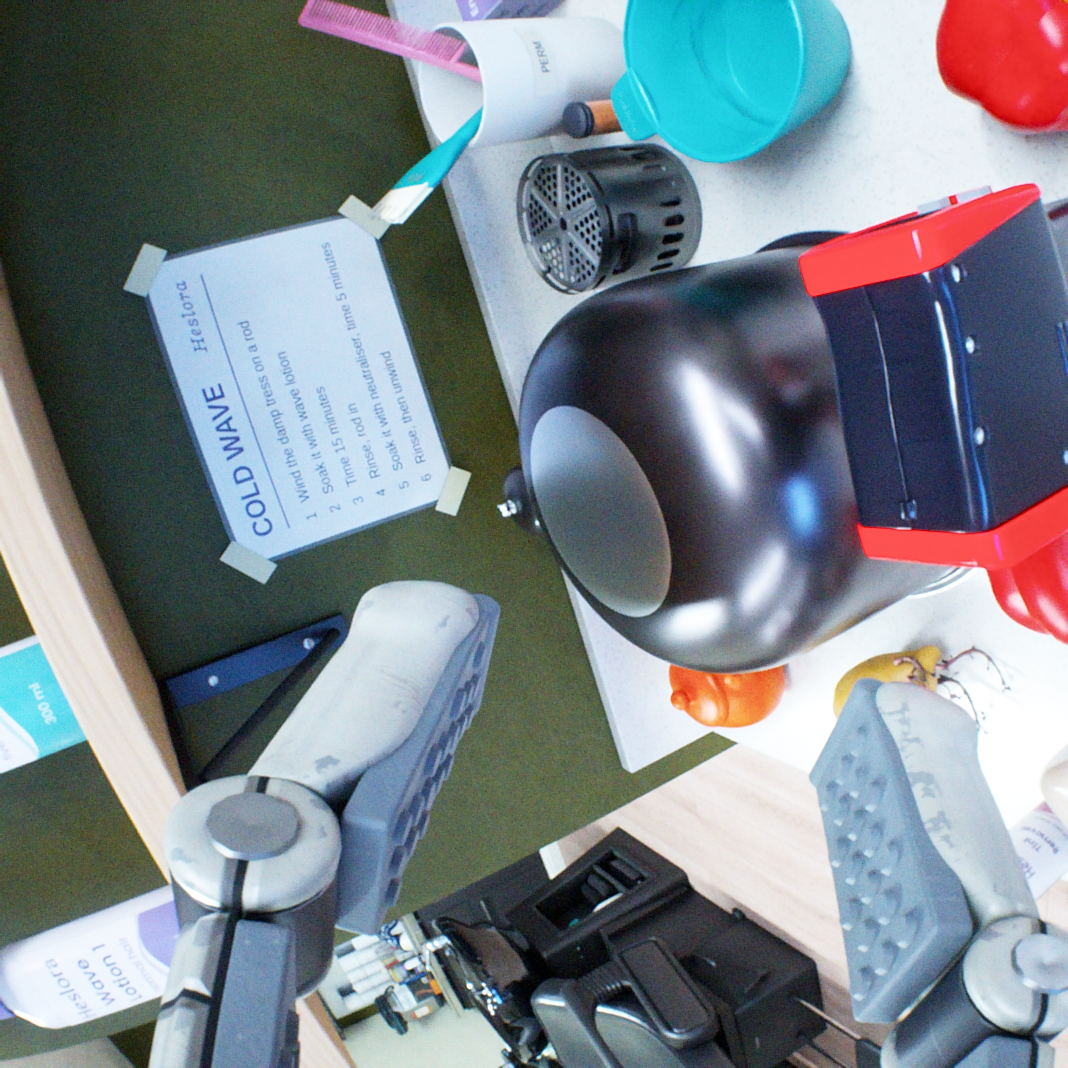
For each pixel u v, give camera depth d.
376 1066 4.202
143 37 0.485
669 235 0.526
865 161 0.400
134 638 0.522
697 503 0.354
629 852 3.427
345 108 0.562
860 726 0.085
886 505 0.241
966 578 0.453
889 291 0.215
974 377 0.208
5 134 0.455
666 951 2.694
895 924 0.062
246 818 0.055
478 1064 4.100
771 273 0.390
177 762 0.406
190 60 0.505
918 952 0.059
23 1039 0.515
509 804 0.693
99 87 0.479
